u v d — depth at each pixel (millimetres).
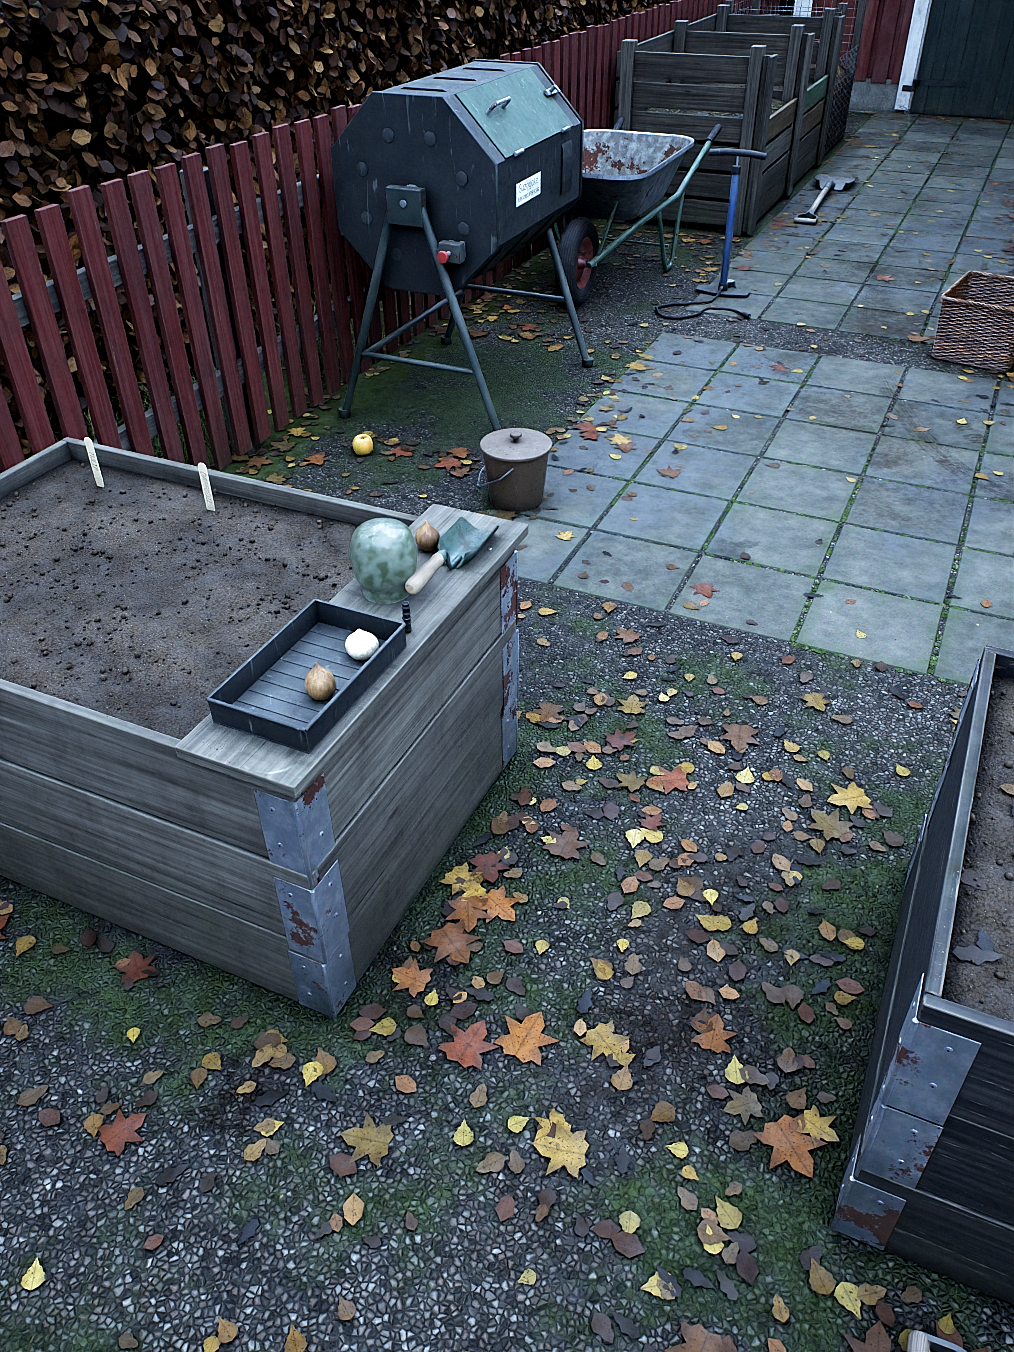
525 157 3442
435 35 5225
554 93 3698
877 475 3562
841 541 3219
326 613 1818
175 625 1958
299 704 1658
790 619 2892
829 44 6726
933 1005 1243
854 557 3144
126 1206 1641
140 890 1948
